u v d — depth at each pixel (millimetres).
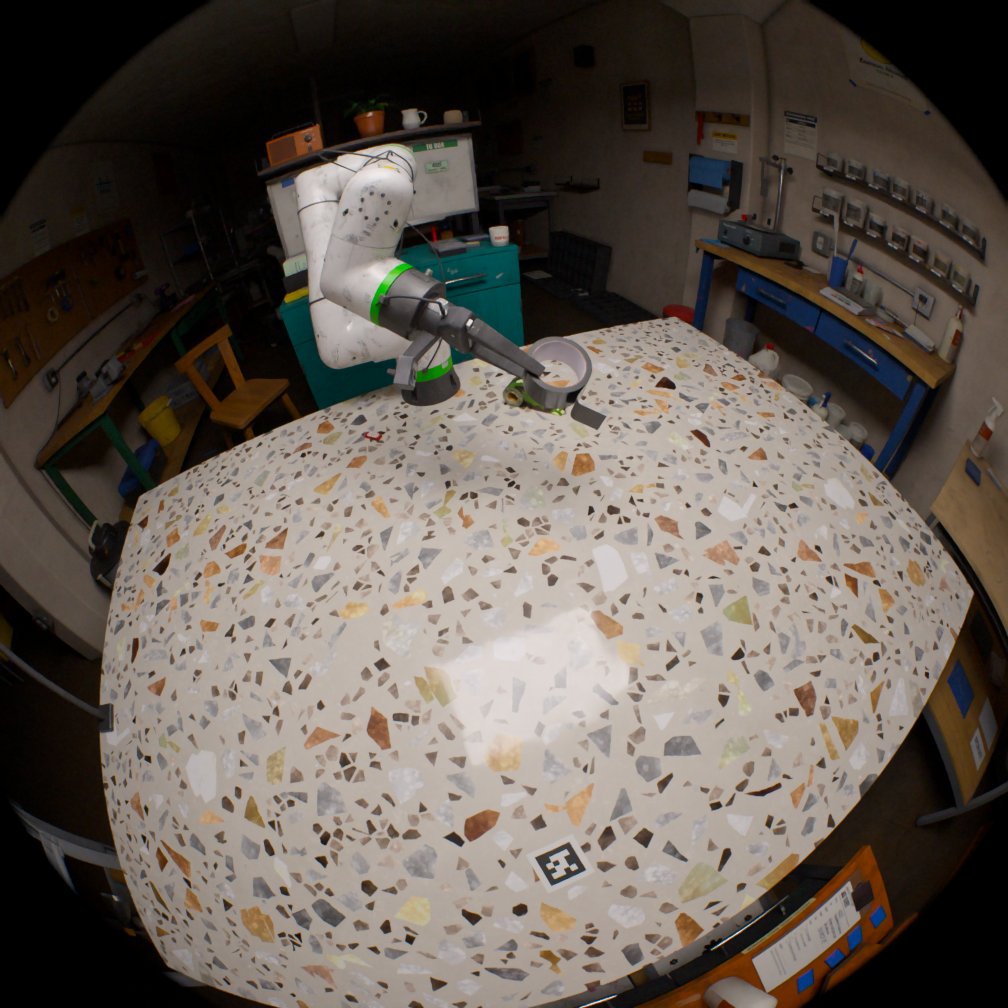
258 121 2819
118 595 603
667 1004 157
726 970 183
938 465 1030
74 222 829
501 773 412
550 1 1120
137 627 550
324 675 508
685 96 1334
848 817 621
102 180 943
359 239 424
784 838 284
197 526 729
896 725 327
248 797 369
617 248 2861
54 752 663
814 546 576
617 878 303
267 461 854
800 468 704
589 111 2139
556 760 419
